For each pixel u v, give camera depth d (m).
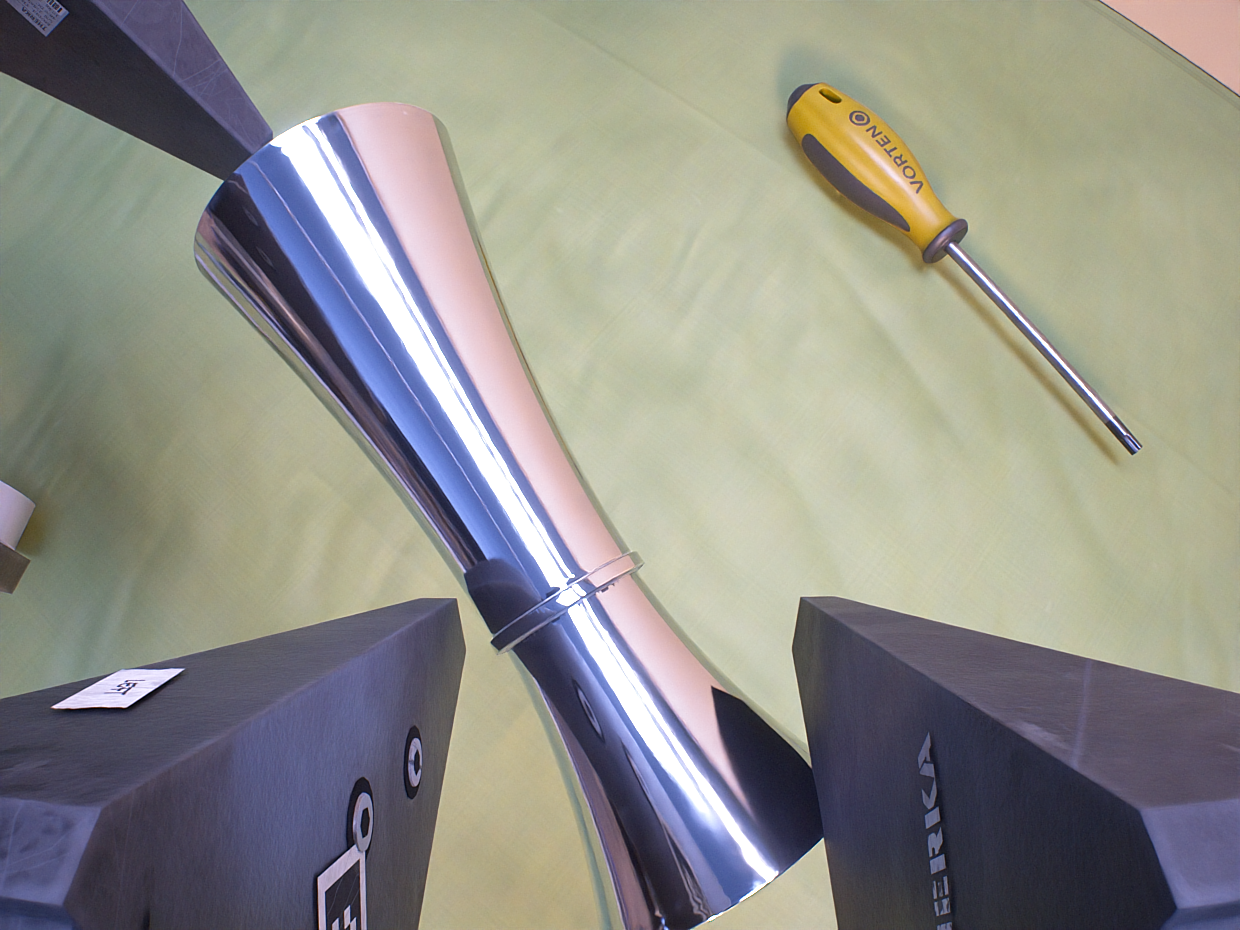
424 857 0.104
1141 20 0.478
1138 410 0.388
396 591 0.345
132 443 0.362
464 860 0.312
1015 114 0.448
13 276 0.388
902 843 0.075
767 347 0.390
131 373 0.373
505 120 0.429
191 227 0.401
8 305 0.383
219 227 0.122
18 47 0.117
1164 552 0.364
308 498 0.357
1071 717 0.055
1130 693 0.061
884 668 0.083
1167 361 0.398
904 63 0.456
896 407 0.383
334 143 0.120
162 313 0.384
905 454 0.375
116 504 0.352
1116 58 0.470
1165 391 0.393
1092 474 0.376
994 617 0.351
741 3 0.466
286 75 0.435
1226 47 0.452
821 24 0.463
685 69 0.446
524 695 0.334
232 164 0.126
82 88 0.121
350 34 0.447
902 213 0.391
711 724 0.115
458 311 0.124
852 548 0.359
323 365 0.124
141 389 0.371
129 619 0.336
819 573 0.355
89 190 0.407
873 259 0.409
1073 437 0.382
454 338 0.122
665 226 0.410
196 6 0.453
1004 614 0.352
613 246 0.405
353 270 0.120
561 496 0.123
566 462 0.127
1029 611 0.353
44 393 0.368
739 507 0.363
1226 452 0.383
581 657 0.117
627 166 0.421
